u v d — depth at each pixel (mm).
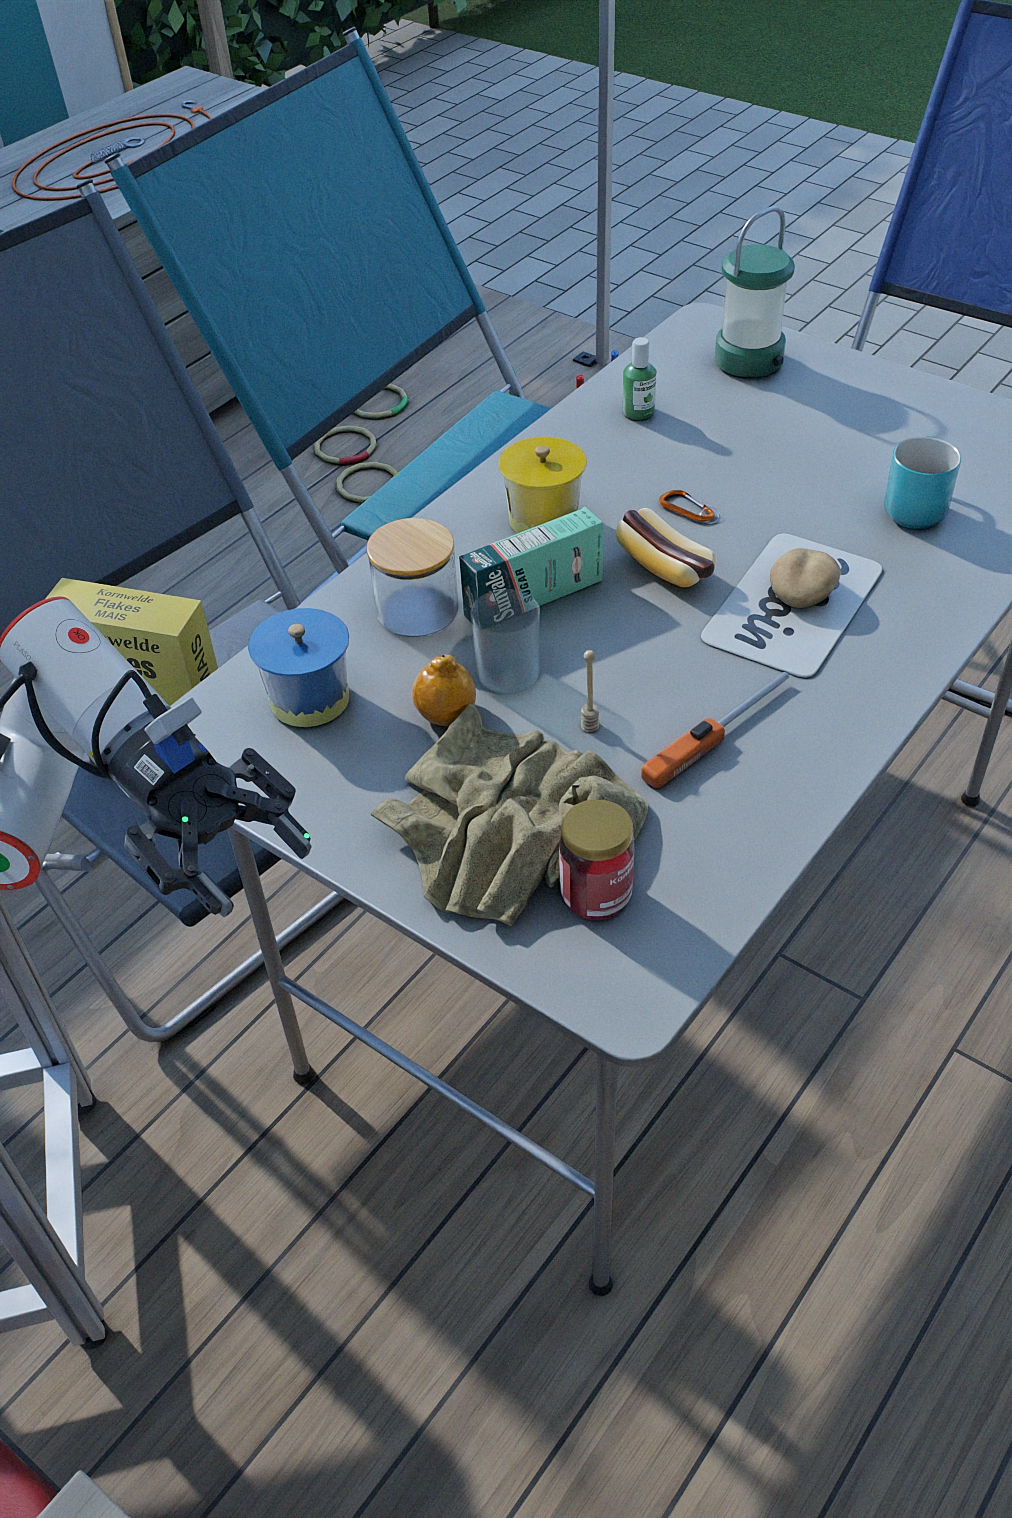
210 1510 1642
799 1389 1712
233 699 1581
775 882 1372
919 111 4311
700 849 1404
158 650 1673
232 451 3165
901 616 1637
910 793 2377
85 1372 1758
